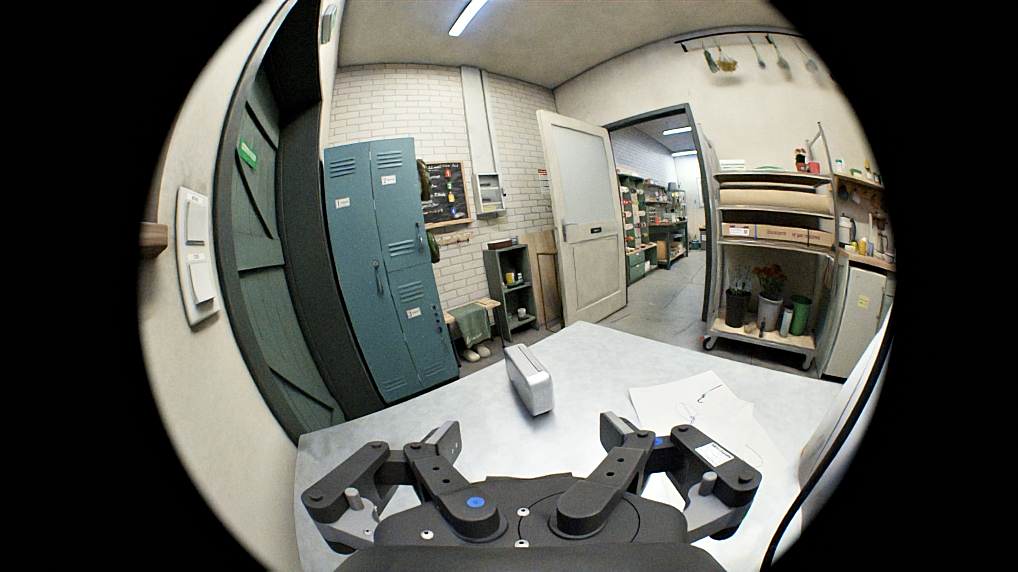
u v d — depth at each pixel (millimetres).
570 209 1981
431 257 1550
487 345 2258
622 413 244
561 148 1848
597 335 452
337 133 1290
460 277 2151
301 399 629
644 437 76
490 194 2135
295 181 795
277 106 523
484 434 249
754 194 906
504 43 1451
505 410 290
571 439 224
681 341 1666
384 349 1301
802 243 667
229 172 125
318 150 841
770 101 636
